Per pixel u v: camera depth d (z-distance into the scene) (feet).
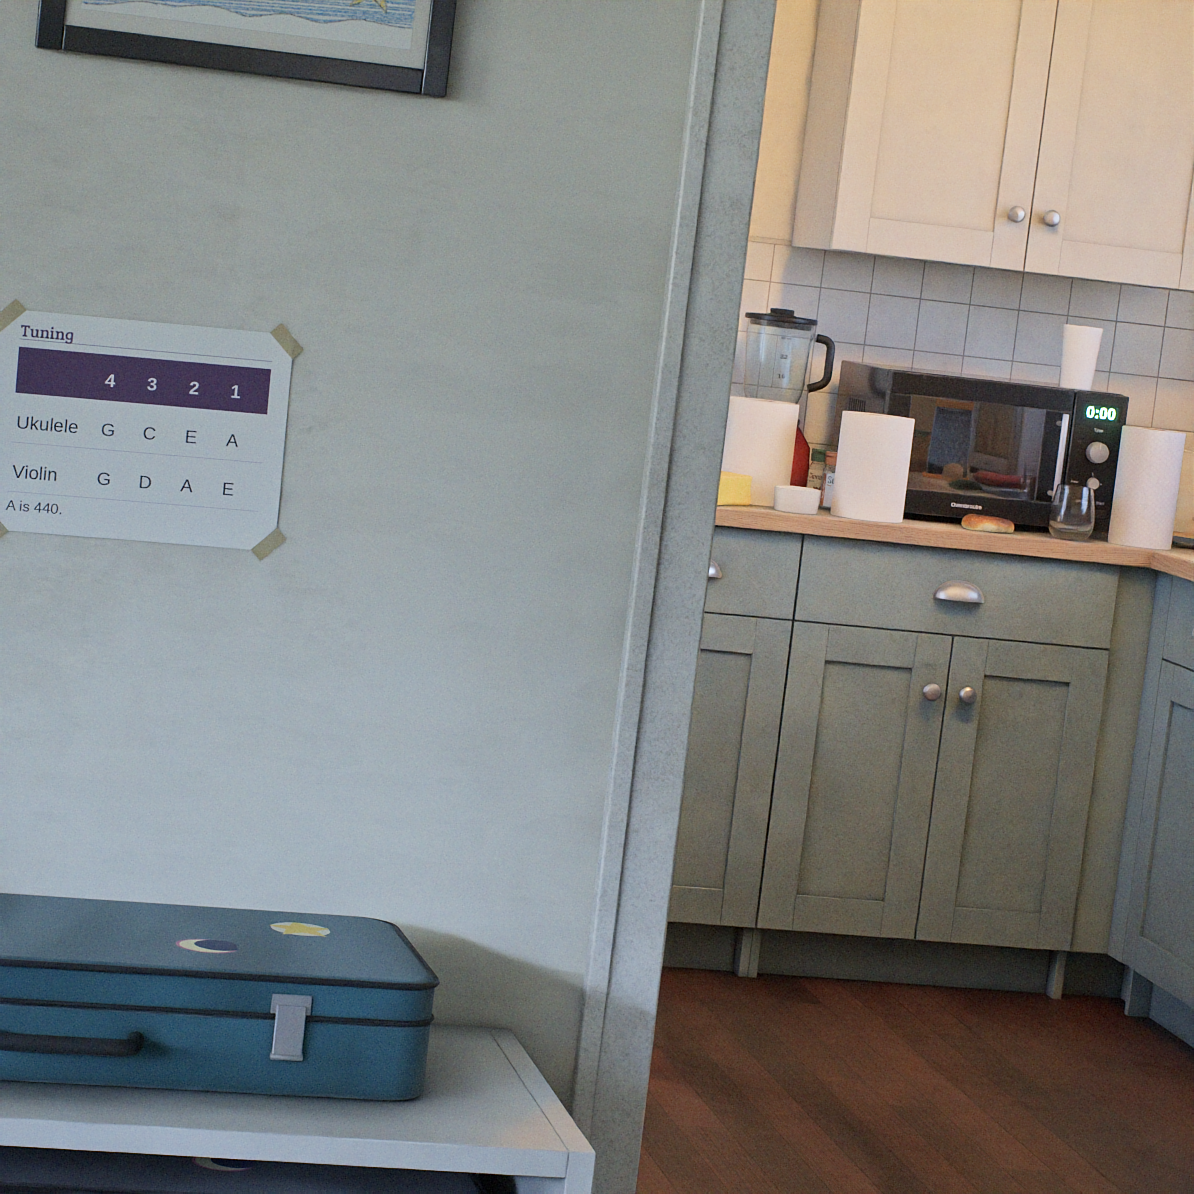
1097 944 22.035
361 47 9.542
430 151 9.667
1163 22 22.318
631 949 10.016
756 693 21.356
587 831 9.997
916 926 21.766
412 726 9.859
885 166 22.076
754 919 21.533
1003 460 21.987
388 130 9.637
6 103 9.426
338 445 9.718
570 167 9.750
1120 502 21.859
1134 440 21.781
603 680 9.951
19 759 9.652
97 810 9.712
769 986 21.431
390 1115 8.842
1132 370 23.628
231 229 9.586
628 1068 10.058
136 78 9.486
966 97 22.124
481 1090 9.211
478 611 9.855
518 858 9.967
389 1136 8.635
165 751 9.729
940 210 22.182
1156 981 21.185
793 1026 20.363
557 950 10.024
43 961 8.714
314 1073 8.917
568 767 9.963
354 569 9.771
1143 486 21.761
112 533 9.620
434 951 9.952
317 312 9.661
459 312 9.739
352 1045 8.931
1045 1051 20.468
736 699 21.363
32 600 9.605
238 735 9.764
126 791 9.722
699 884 21.463
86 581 9.628
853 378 22.633
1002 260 22.276
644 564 9.865
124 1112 8.576
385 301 9.694
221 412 9.638
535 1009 10.033
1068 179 22.296
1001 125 22.192
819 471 22.102
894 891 21.690
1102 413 22.046
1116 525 21.883
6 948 8.794
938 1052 20.110
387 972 9.027
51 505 9.578
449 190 9.691
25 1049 8.618
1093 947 22.032
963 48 22.081
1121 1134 18.610
